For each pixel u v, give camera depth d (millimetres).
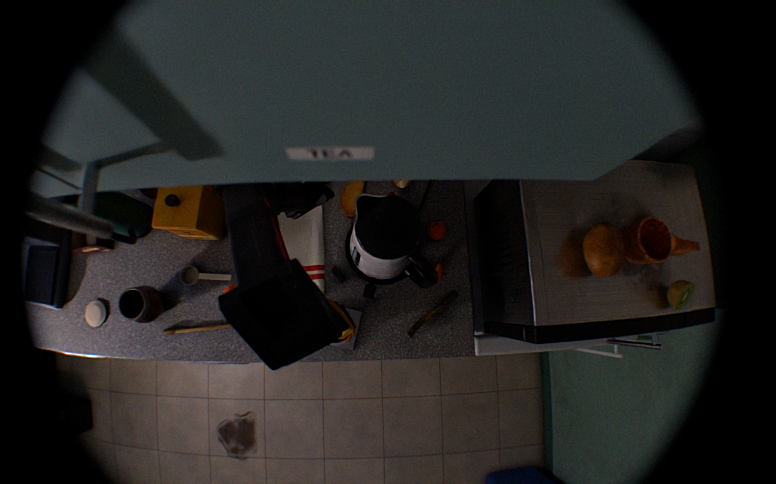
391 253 531
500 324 672
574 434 1260
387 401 1534
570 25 91
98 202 563
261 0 83
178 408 1495
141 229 713
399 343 717
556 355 1438
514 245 600
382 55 108
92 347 692
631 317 531
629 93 123
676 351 785
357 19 92
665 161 821
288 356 327
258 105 133
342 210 770
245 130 153
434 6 88
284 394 1527
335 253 751
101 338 697
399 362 1570
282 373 1545
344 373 1554
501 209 656
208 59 104
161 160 177
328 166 197
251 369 1544
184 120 140
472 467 1483
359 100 134
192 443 1466
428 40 101
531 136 165
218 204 712
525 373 1573
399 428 1512
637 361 942
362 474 1466
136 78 108
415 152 182
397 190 783
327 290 735
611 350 1072
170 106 128
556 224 558
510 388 1558
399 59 110
